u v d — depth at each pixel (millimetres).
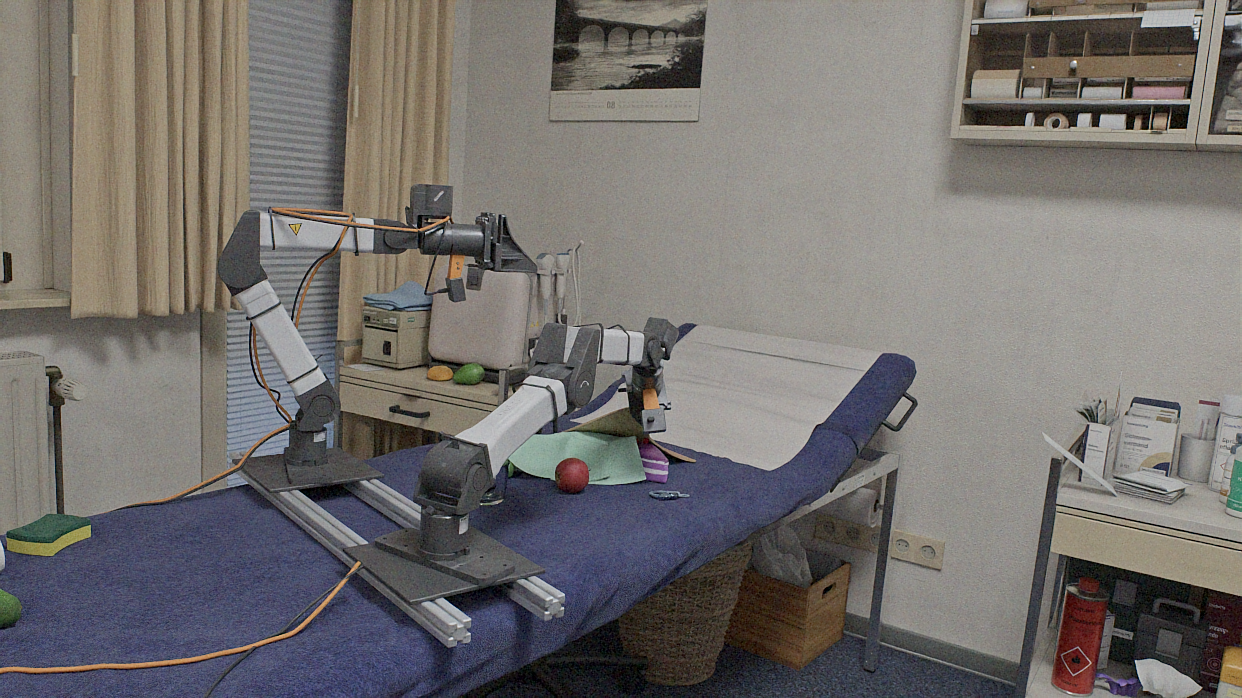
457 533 1191
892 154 2445
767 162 2647
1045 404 2290
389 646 1052
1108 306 2190
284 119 2758
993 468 2375
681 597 2192
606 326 3015
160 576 1187
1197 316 2088
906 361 2249
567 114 3011
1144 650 1962
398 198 2908
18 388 2036
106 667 945
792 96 2586
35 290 2208
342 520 1445
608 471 1751
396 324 2652
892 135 2440
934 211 2398
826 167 2550
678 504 1628
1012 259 2302
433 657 1067
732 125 2697
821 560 2547
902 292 2465
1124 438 2040
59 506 2187
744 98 2668
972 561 2426
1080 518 1816
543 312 2626
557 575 1289
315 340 2975
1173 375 2126
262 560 1262
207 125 2283
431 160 2932
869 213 2495
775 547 2499
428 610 1081
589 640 2492
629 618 2277
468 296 2589
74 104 2048
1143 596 2043
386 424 2964
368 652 1032
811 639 2428
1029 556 2344
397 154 2838
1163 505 1795
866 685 2342
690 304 2832
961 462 2419
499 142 3195
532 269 1645
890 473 2328
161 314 2228
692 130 2772
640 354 1583
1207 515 1745
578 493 1667
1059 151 2218
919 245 2428
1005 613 2390
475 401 2453
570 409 1398
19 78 2146
